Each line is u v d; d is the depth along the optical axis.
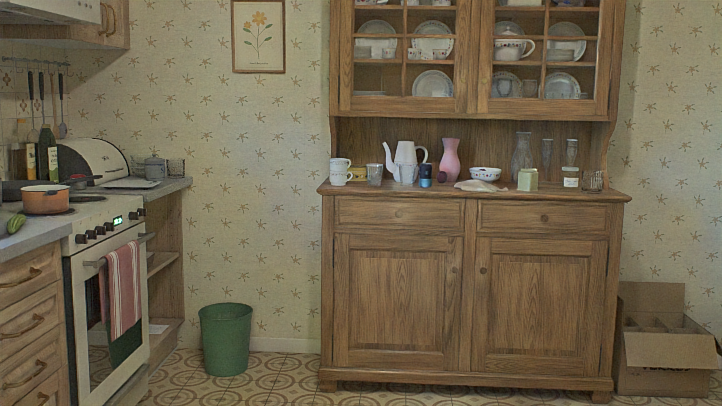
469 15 2.722
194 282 3.300
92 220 2.205
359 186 2.806
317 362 3.206
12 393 1.806
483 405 2.786
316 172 3.178
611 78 2.729
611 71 2.725
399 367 2.835
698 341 2.831
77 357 2.116
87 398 2.189
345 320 2.816
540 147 3.064
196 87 3.147
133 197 2.579
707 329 3.189
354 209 2.738
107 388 2.340
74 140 2.974
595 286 2.731
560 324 2.767
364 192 2.704
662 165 3.079
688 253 3.137
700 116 3.035
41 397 1.934
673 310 3.132
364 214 2.739
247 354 3.084
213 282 3.295
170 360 3.199
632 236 3.139
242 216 3.233
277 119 3.149
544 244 2.716
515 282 2.750
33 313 1.907
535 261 2.736
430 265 2.760
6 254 1.696
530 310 2.765
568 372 2.795
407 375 2.828
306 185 3.191
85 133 3.213
